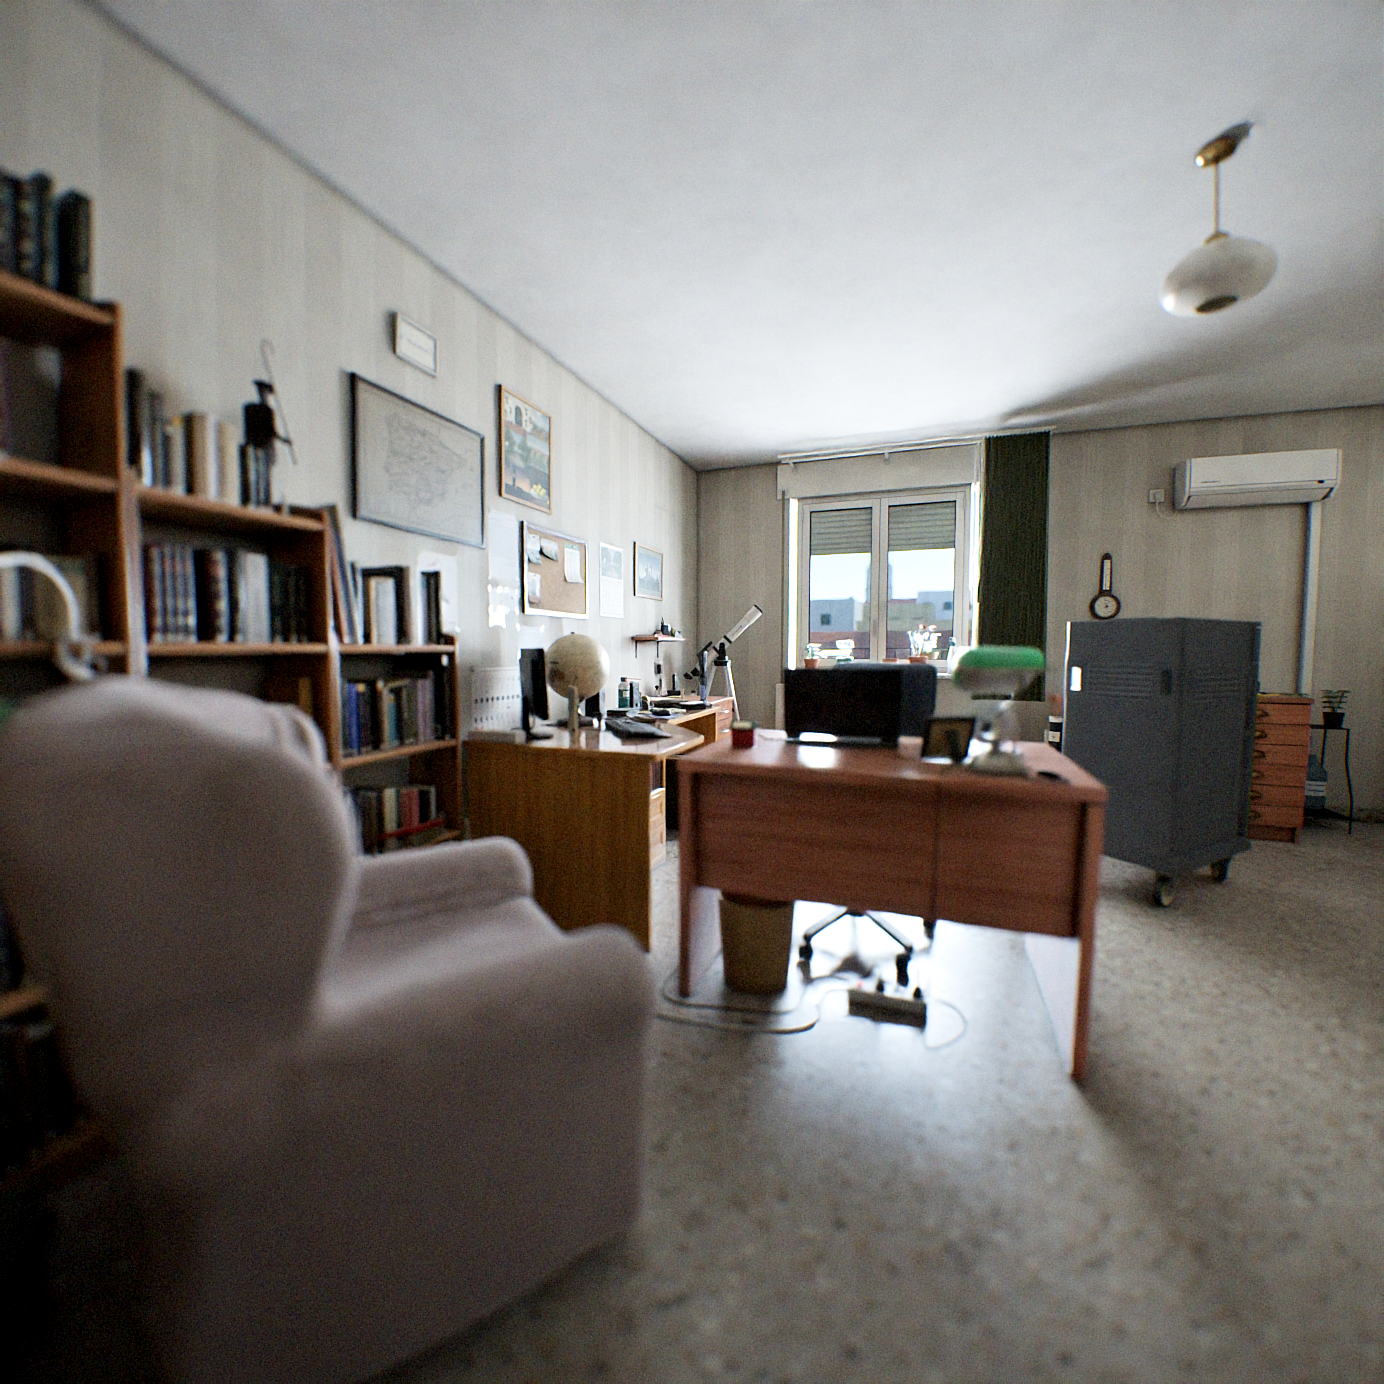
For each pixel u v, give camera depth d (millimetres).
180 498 1302
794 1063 1531
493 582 2693
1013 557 3940
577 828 2179
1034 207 1974
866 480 4561
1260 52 1392
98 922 615
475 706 2603
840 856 1693
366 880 1290
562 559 3187
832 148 1751
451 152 1760
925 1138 1282
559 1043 881
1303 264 2203
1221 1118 1308
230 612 1458
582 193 1937
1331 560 3588
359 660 2051
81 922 607
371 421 2048
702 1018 1726
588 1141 938
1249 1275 957
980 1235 1055
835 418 3888
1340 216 1937
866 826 1662
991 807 1541
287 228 1750
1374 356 2877
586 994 910
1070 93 1541
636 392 3500
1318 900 2464
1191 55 1414
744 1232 1070
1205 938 2161
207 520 1477
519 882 1464
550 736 2410
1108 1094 1397
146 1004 643
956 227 2084
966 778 1502
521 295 2516
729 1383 832
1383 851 3051
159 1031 648
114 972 626
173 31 1353
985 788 1479
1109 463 3995
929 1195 1141
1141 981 1886
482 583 2625
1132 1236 1040
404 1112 763
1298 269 2235
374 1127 744
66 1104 1161
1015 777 1511
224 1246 667
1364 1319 872
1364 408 3475
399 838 1969
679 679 4817
